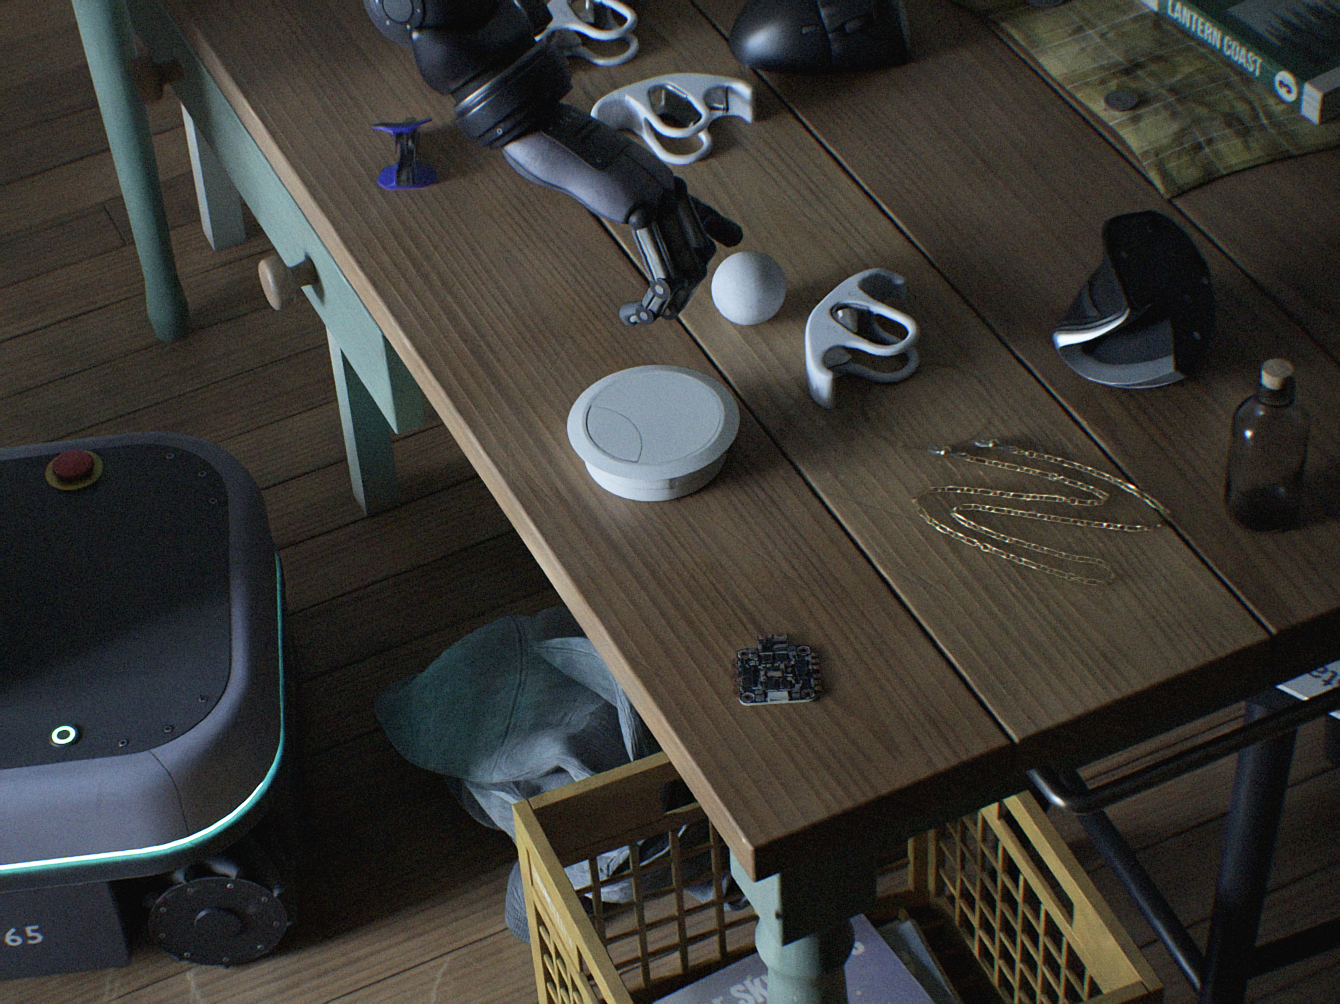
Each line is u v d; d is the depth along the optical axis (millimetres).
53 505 2425
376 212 1854
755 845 1467
